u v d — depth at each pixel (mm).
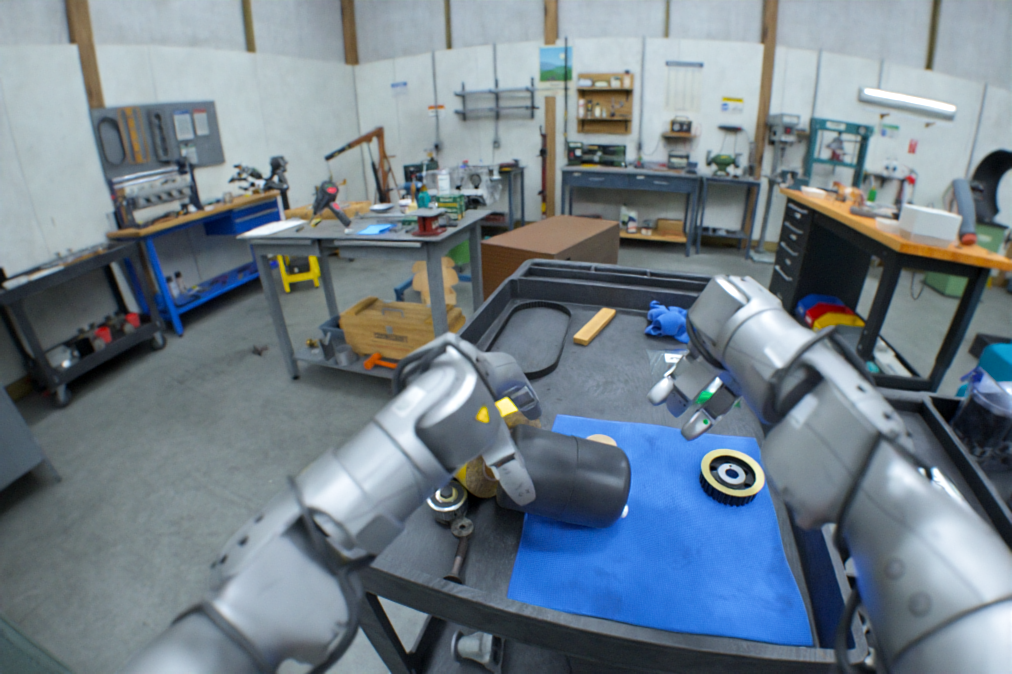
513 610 355
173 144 2865
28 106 1706
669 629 379
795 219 2741
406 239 1534
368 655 955
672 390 414
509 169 4417
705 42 3750
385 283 3661
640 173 4000
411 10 4509
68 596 926
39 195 1923
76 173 2148
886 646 107
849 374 189
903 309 3011
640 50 3991
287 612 161
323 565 184
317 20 4252
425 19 4529
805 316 2394
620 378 830
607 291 1133
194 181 2982
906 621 101
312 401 2045
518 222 5359
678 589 421
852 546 153
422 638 820
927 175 3530
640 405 747
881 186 3780
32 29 1611
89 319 2415
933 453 517
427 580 383
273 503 192
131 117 2446
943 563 101
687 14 3750
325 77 4504
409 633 1022
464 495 525
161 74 2599
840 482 166
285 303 3309
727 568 438
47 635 788
